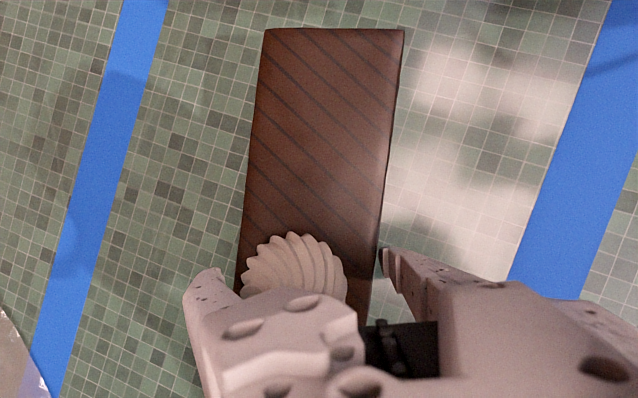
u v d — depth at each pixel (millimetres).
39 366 196
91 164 188
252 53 167
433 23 148
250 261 110
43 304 196
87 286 189
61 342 193
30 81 197
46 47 195
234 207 169
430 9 149
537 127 140
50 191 194
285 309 52
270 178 122
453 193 147
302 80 119
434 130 148
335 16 158
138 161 181
